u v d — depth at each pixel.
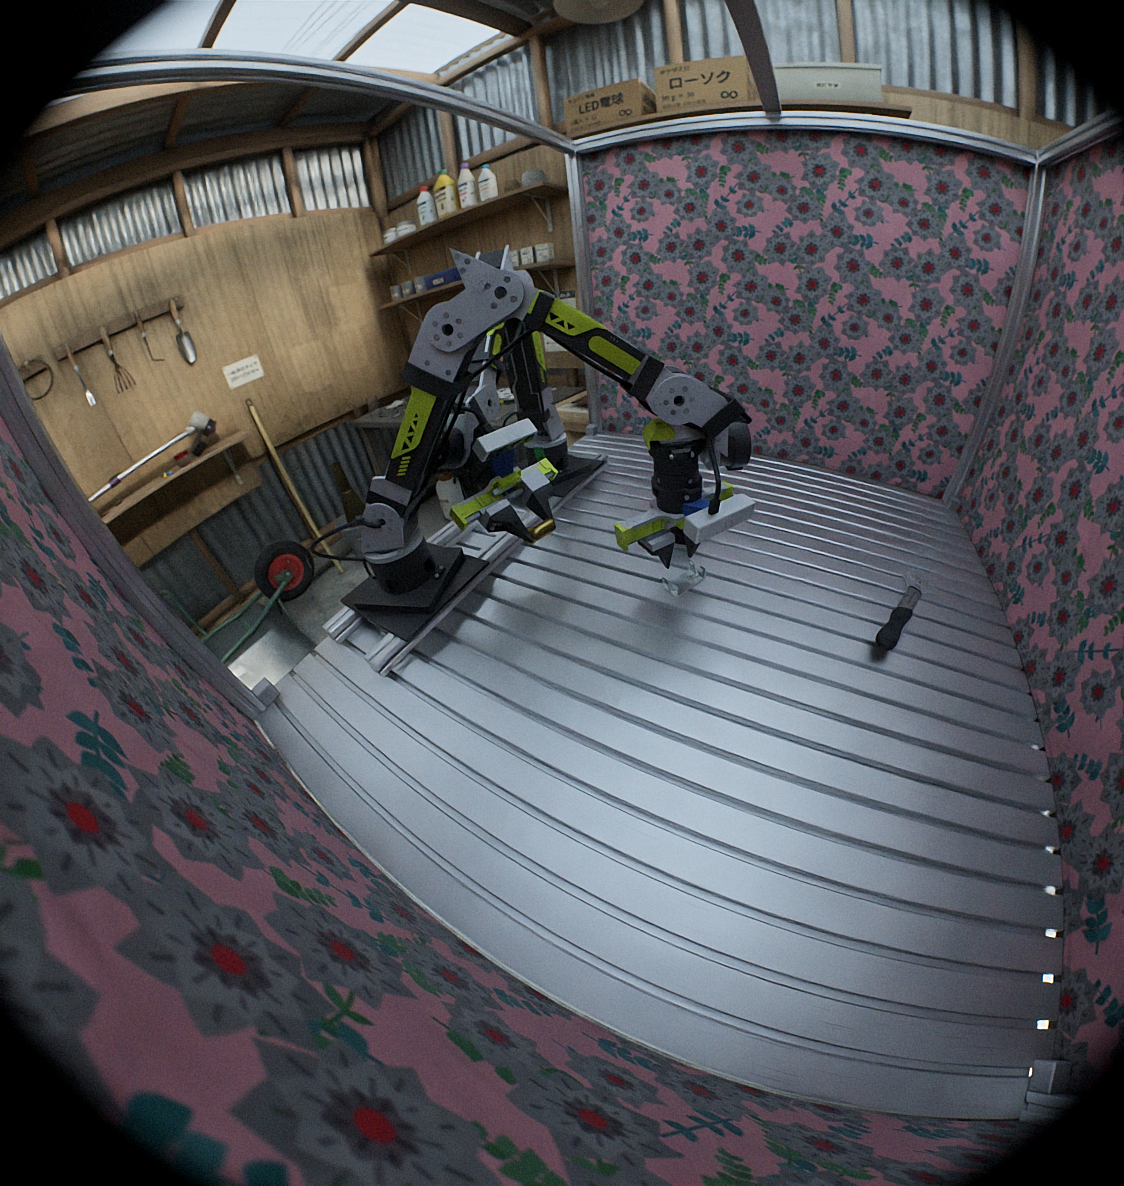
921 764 0.309
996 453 0.512
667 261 0.714
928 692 0.371
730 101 0.577
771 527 0.669
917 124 0.256
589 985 0.216
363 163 1.317
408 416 0.367
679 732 0.390
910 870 0.234
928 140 0.273
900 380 0.625
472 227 1.418
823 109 0.487
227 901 0.087
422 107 1.048
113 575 0.237
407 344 2.144
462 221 1.355
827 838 0.288
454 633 0.531
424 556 0.531
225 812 0.150
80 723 0.082
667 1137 0.067
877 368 0.639
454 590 0.547
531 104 0.932
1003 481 0.484
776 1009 0.179
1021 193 0.235
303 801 0.306
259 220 1.071
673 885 0.282
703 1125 0.079
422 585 0.539
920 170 0.327
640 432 1.067
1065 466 0.310
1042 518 0.364
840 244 0.515
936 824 0.266
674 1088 0.116
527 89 0.878
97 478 0.907
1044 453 0.360
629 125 0.744
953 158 0.273
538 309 0.299
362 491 2.332
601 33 0.614
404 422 0.371
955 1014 0.127
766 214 0.545
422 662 0.494
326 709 0.453
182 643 0.325
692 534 0.404
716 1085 0.129
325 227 1.333
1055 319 0.285
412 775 0.371
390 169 1.372
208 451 1.239
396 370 2.133
